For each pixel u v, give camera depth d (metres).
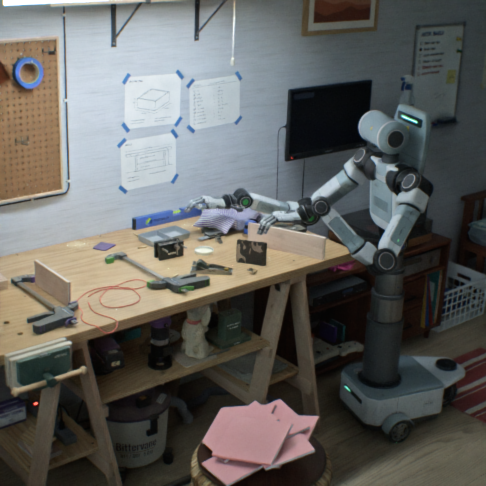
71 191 3.635
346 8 4.298
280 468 2.927
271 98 4.184
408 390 3.919
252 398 3.705
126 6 3.545
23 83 3.292
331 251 3.696
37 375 2.781
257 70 4.079
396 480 3.661
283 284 3.567
